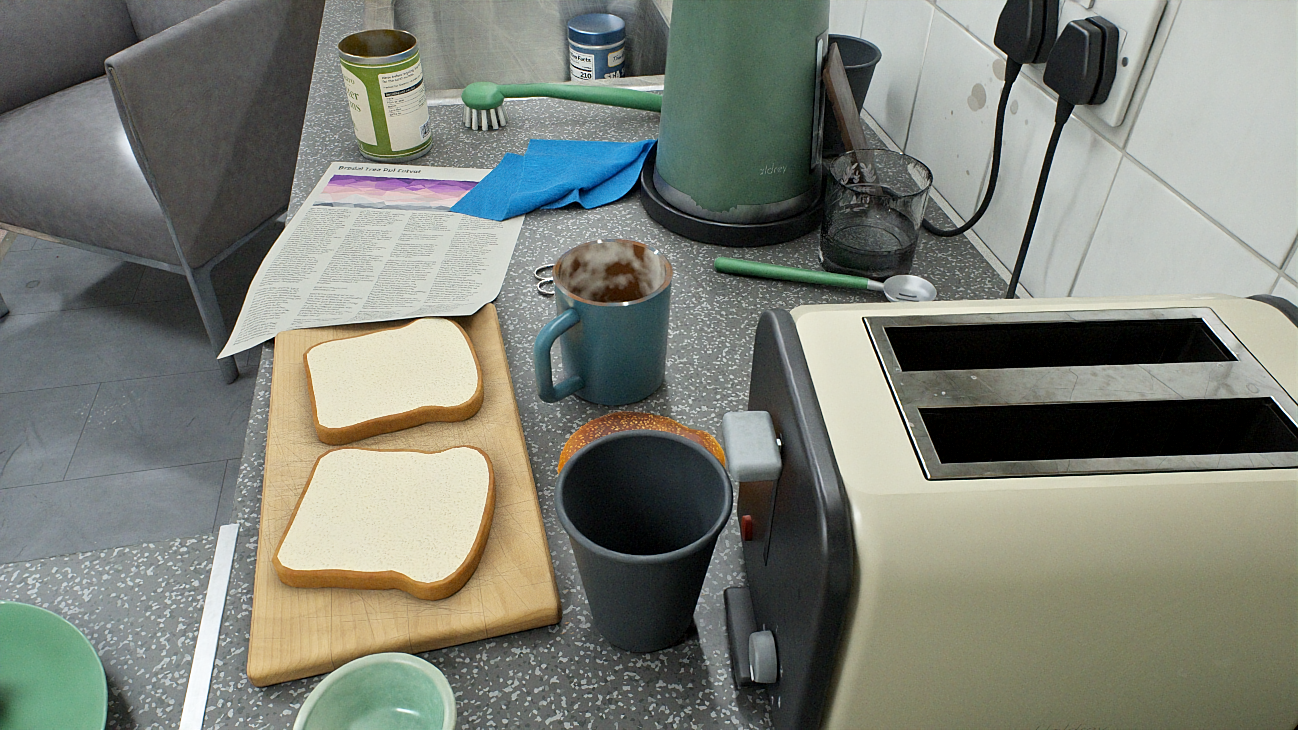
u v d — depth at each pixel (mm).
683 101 789
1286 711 425
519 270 796
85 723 459
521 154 961
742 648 495
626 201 889
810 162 821
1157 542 350
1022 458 412
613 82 1099
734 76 741
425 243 825
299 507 549
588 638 516
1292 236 521
